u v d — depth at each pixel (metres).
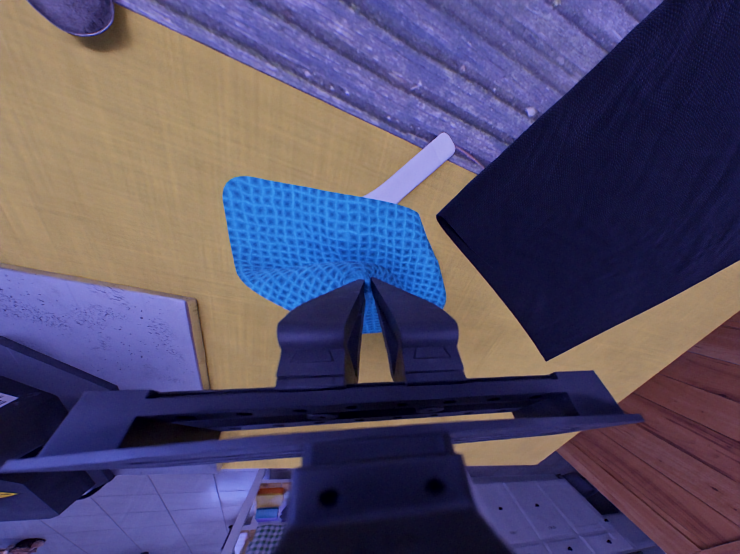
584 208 0.206
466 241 0.206
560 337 0.306
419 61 0.138
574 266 0.243
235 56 0.126
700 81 0.164
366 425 0.357
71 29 0.110
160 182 0.152
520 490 2.180
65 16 0.109
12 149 0.134
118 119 0.133
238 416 0.067
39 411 0.201
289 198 0.164
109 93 0.127
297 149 0.154
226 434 0.316
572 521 1.992
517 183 0.182
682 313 0.318
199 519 1.882
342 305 0.084
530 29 0.137
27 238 0.159
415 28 0.130
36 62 0.118
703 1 0.138
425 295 0.226
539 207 0.198
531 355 0.320
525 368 0.335
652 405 0.897
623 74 0.151
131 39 0.118
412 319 0.076
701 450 0.762
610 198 0.204
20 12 0.109
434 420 0.379
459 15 0.130
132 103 0.131
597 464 1.019
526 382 0.074
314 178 0.164
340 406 0.066
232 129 0.143
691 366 0.822
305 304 0.082
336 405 0.065
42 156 0.137
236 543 1.159
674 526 0.783
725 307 0.326
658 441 0.861
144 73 0.125
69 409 0.223
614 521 2.181
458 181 0.180
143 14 0.114
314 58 0.131
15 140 0.132
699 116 0.177
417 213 0.181
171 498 1.617
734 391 0.725
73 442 0.053
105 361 0.208
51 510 0.255
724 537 0.688
